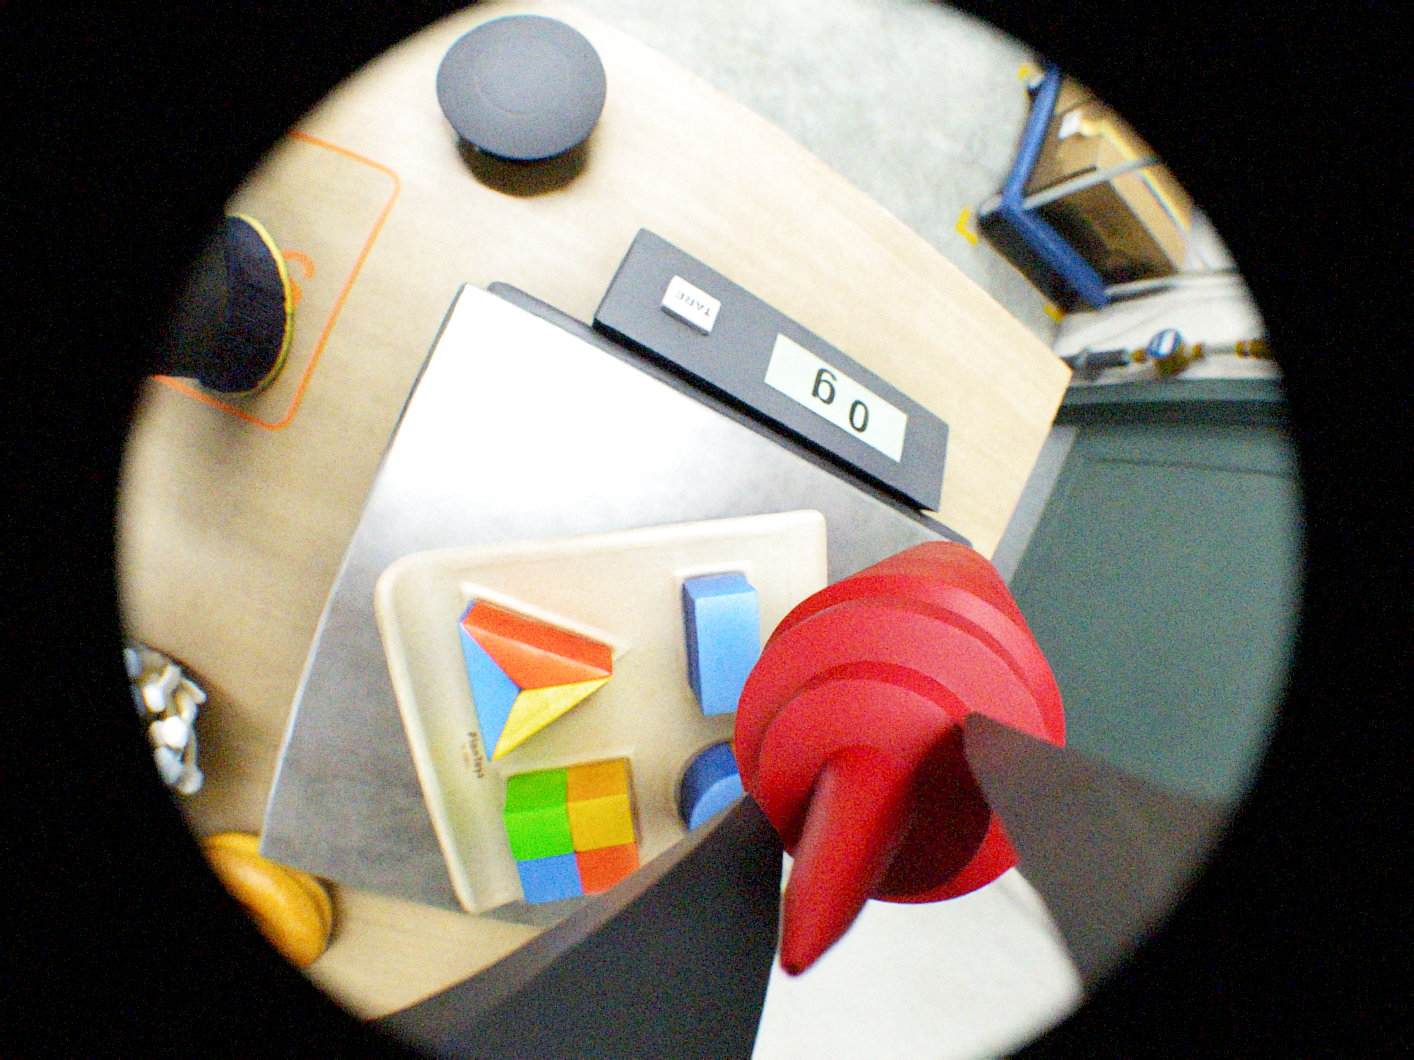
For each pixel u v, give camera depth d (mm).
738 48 1037
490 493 202
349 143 197
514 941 296
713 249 255
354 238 208
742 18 1023
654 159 238
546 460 206
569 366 202
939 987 612
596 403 208
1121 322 1247
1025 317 1396
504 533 207
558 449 207
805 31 1068
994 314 312
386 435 228
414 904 272
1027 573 1341
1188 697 885
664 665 222
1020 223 1168
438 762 199
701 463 225
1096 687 1063
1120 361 1147
